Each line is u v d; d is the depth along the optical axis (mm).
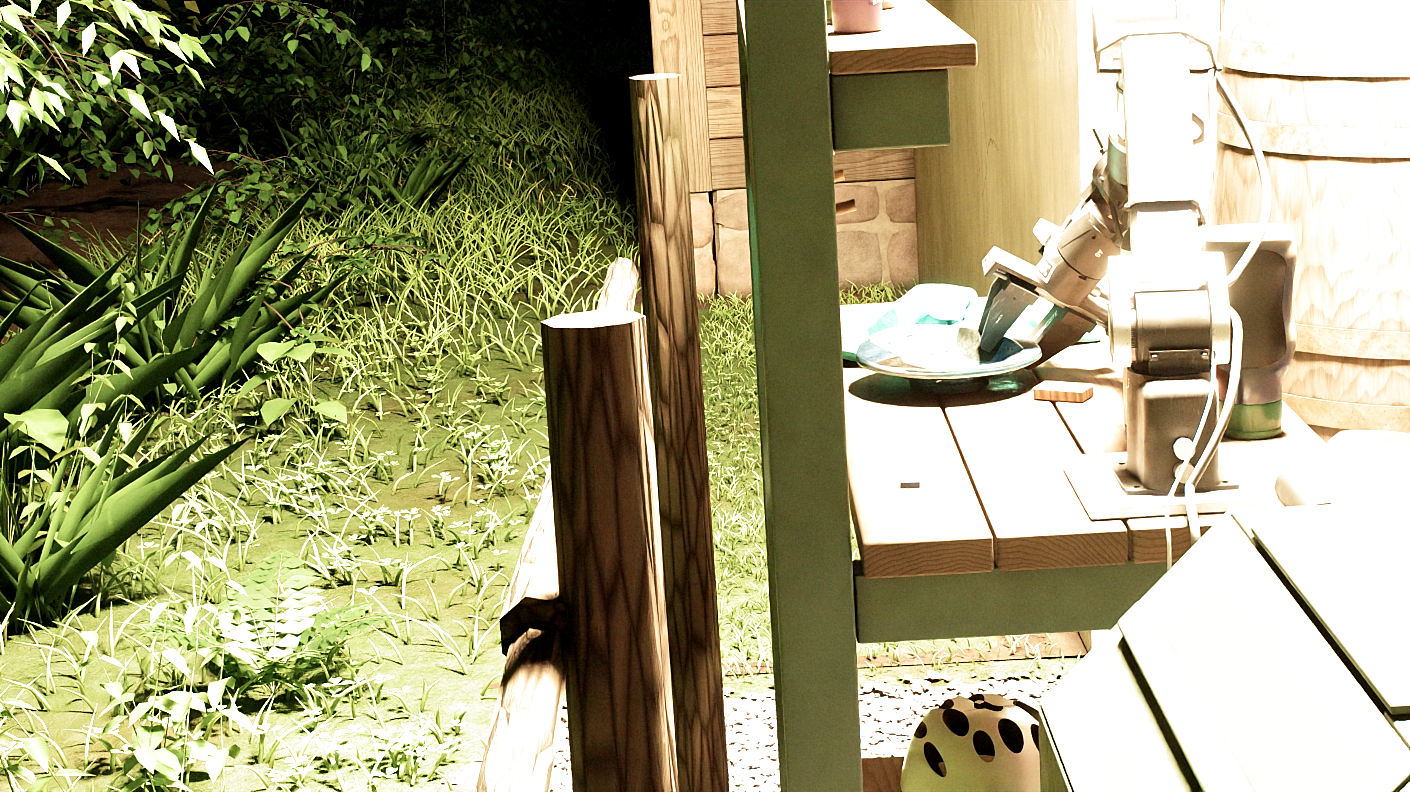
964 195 5488
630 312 1350
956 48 1731
